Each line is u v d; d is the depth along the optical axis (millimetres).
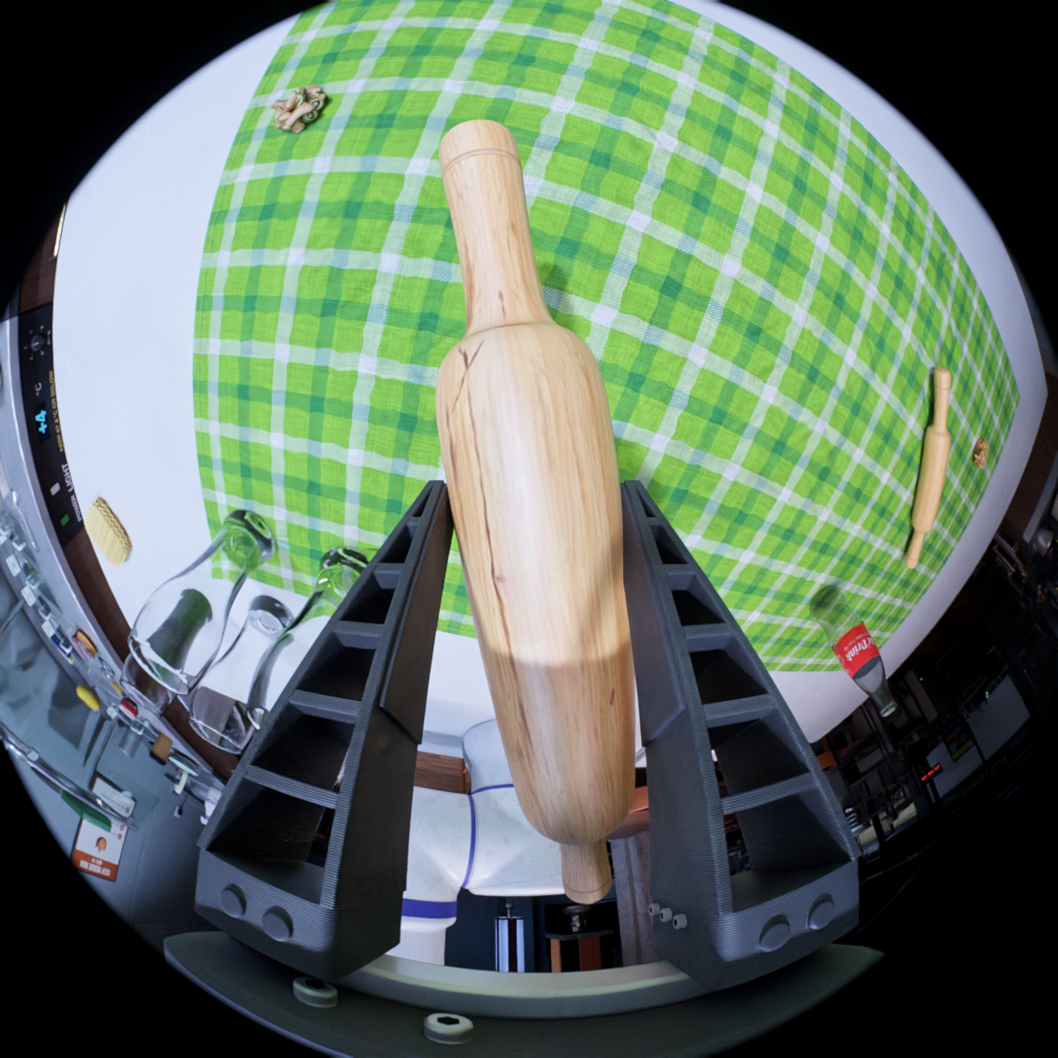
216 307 218
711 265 223
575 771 90
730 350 262
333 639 58
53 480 342
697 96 129
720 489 335
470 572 89
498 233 75
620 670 90
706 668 64
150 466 296
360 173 176
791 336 248
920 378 246
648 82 127
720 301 239
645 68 117
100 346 200
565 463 76
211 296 211
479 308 81
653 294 241
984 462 295
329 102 126
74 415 235
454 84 134
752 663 50
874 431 292
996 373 203
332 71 103
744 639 54
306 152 154
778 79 90
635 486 90
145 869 701
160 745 813
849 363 254
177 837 1199
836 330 238
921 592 464
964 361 215
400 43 96
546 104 149
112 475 295
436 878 330
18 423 195
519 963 2013
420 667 68
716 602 61
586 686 85
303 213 188
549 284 239
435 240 216
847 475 324
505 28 94
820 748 3605
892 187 124
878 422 285
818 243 193
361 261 220
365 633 58
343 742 62
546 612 81
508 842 389
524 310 79
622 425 302
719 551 377
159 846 957
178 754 946
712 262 221
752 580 404
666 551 77
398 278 231
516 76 131
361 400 283
